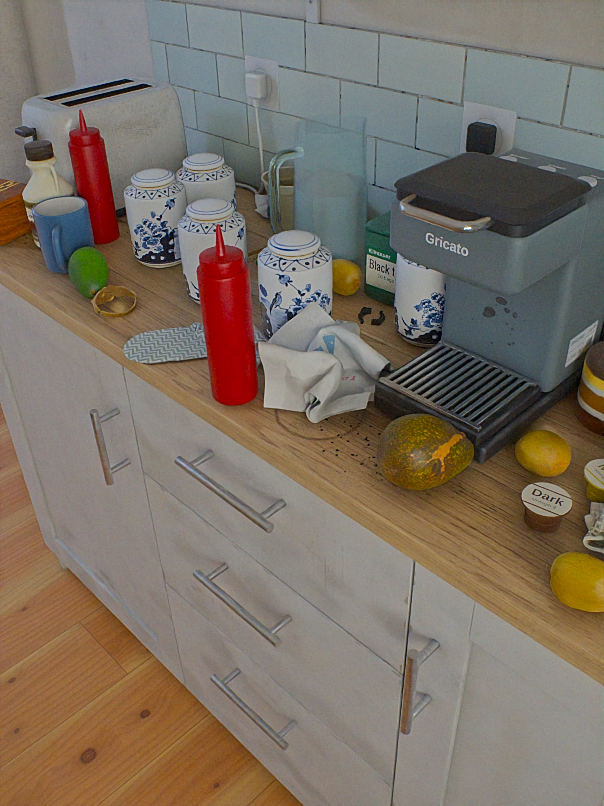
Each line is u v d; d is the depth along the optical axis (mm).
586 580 604
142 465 1138
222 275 782
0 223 1239
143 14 1454
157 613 1397
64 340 1149
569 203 679
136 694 1567
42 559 1875
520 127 986
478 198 665
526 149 994
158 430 1042
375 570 800
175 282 1132
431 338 948
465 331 864
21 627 1710
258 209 1313
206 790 1401
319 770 1160
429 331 942
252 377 867
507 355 835
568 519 719
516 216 638
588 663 606
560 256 700
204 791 1399
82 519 1509
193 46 1378
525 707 728
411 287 918
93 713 1533
